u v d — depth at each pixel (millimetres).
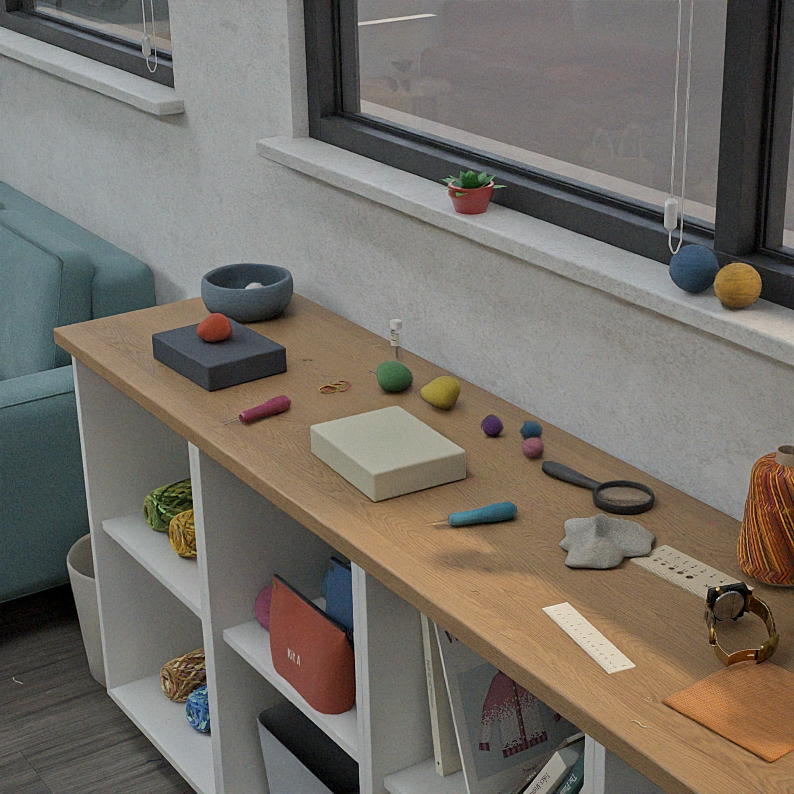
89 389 2975
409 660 2258
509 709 2266
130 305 3530
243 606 2698
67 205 4062
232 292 2873
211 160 3303
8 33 4162
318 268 3021
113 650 3185
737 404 2129
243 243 3265
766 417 2088
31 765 3125
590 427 2415
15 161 4317
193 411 2536
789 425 2056
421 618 2239
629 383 2312
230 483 2606
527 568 2034
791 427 2054
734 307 2048
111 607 3151
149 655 3237
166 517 2988
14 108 4230
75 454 3399
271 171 3092
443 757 2286
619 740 1692
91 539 3093
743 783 1609
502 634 1886
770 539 1942
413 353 2755
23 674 3433
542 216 2453
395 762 2305
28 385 3360
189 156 3388
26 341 3567
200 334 2684
